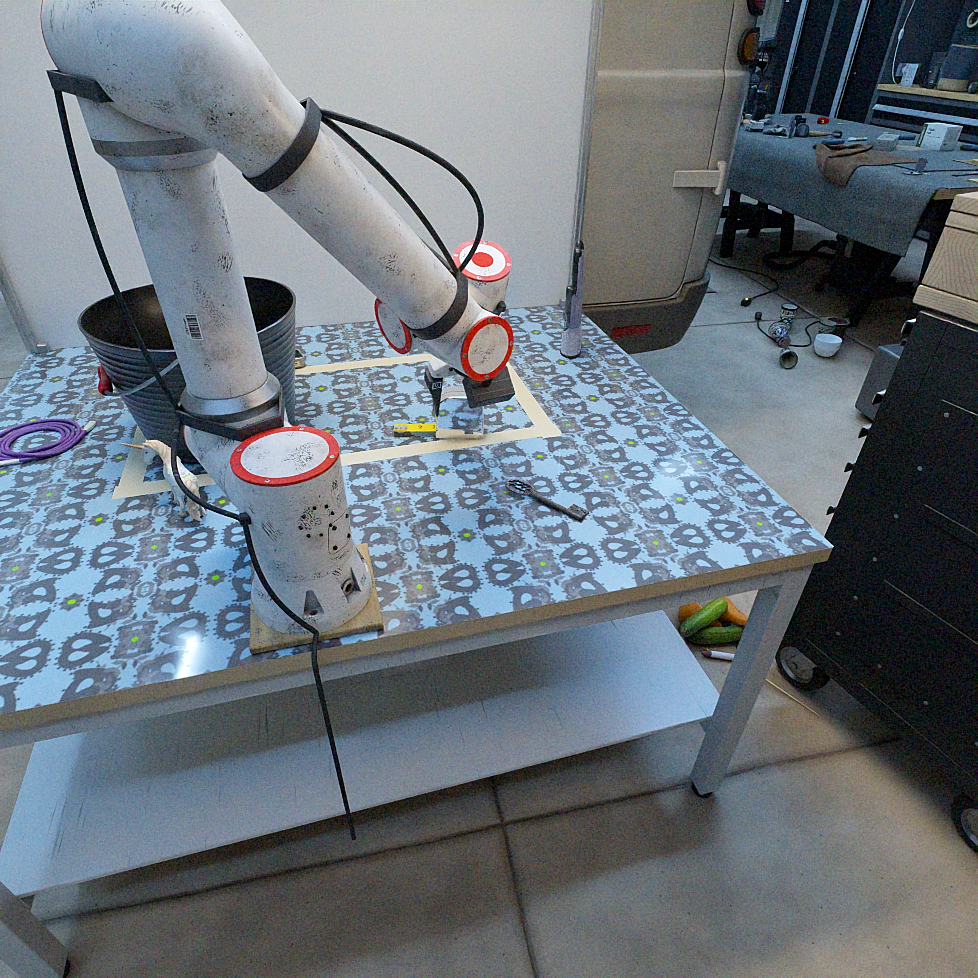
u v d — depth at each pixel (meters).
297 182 0.548
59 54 0.553
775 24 7.019
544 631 0.881
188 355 0.706
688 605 1.707
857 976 1.100
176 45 0.462
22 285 1.357
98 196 1.304
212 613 0.813
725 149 1.867
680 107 1.743
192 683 0.744
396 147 1.399
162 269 0.649
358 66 1.297
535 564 0.895
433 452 1.123
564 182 1.540
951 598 1.109
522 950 1.124
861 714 1.520
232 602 0.829
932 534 1.107
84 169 1.272
